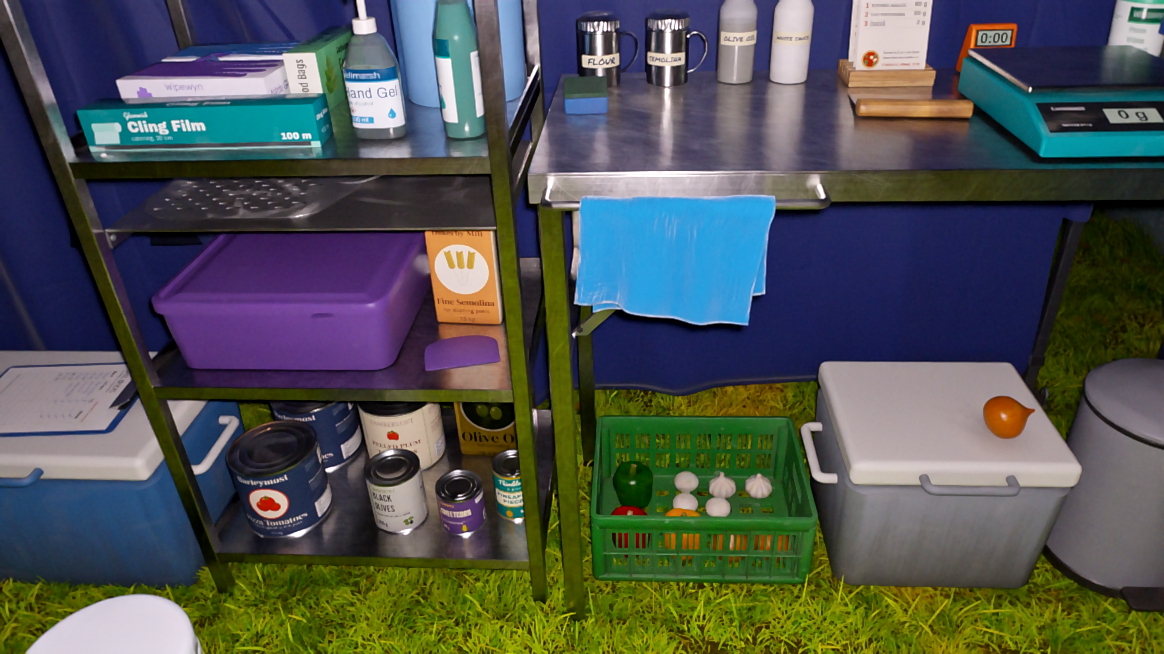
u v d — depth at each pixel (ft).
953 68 4.418
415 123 3.847
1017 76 3.397
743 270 3.209
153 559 4.904
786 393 6.552
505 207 3.518
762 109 3.886
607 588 4.969
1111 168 3.099
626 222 3.131
